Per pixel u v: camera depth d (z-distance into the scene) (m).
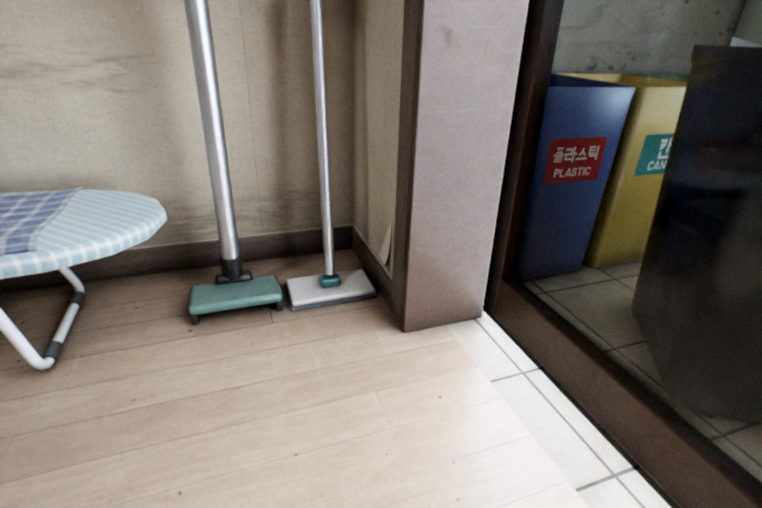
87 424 0.610
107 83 0.804
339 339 0.797
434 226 0.743
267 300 0.845
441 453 0.591
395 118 0.758
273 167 0.974
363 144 0.946
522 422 0.643
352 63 0.940
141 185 0.895
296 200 1.025
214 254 1.003
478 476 0.562
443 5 0.595
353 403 0.663
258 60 0.874
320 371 0.722
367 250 0.992
